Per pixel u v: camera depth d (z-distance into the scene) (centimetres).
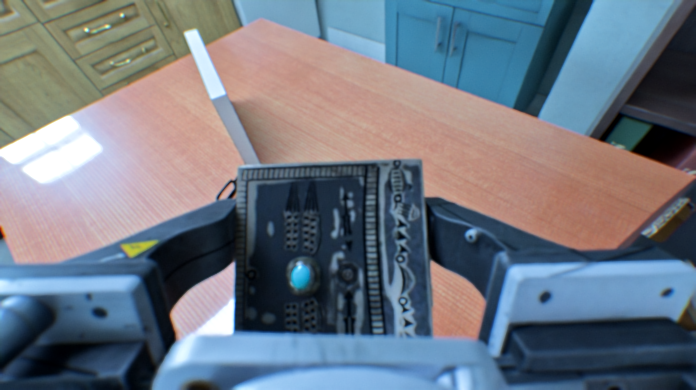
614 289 6.8
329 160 54.6
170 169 56.7
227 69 76.9
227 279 42.4
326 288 11.8
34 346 6.2
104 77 144.8
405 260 11.8
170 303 10.0
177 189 53.4
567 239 41.7
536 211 44.7
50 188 56.3
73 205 53.3
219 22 172.6
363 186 12.4
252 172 12.6
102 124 67.1
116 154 60.6
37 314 5.7
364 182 12.4
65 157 61.4
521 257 7.2
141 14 144.2
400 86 66.2
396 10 136.2
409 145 55.1
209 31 170.8
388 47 152.3
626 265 7.0
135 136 63.5
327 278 11.9
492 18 112.9
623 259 7.2
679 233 28.7
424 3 125.9
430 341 5.1
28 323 5.5
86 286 6.0
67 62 132.4
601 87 84.6
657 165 47.8
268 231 12.2
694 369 6.6
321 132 59.3
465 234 11.3
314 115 62.7
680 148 64.9
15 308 5.6
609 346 6.5
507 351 7.0
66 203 53.7
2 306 5.5
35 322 5.7
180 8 155.0
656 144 82.6
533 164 50.1
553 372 6.5
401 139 56.2
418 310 11.5
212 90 43.1
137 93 73.6
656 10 68.4
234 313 11.8
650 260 7.2
